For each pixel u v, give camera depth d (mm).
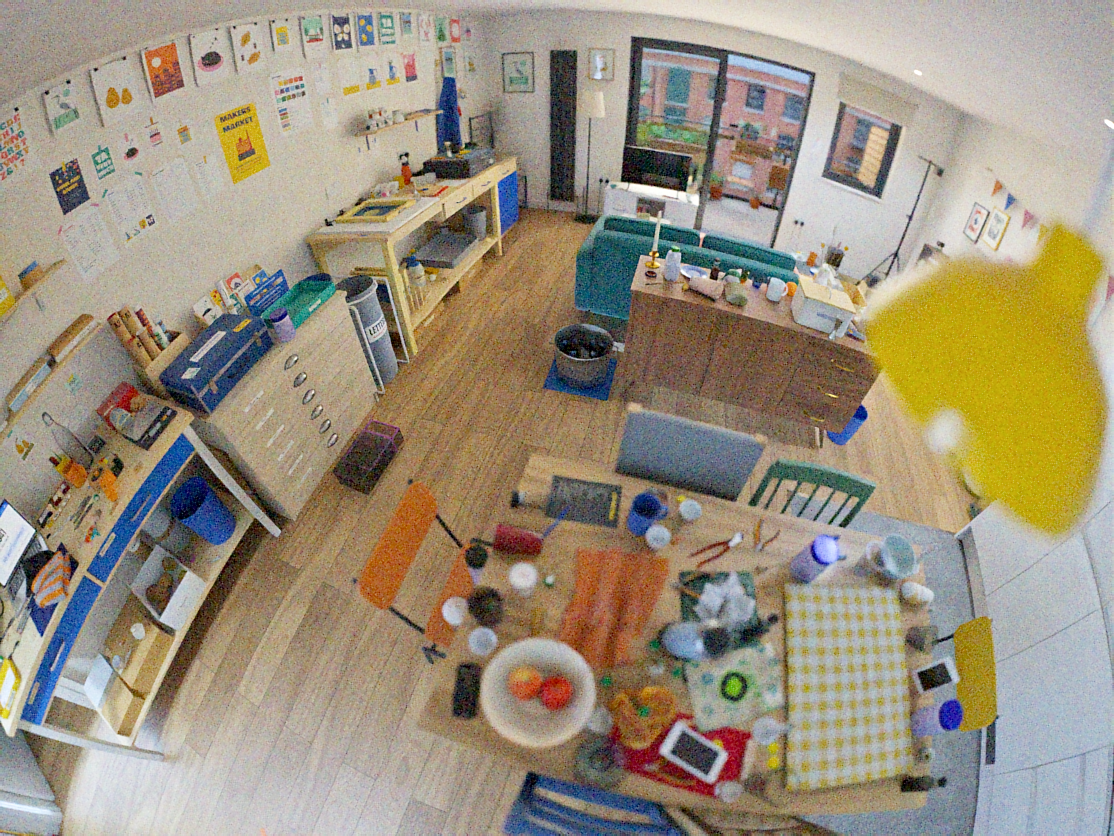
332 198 2372
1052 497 154
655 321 1994
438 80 2863
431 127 3078
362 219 2257
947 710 591
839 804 608
